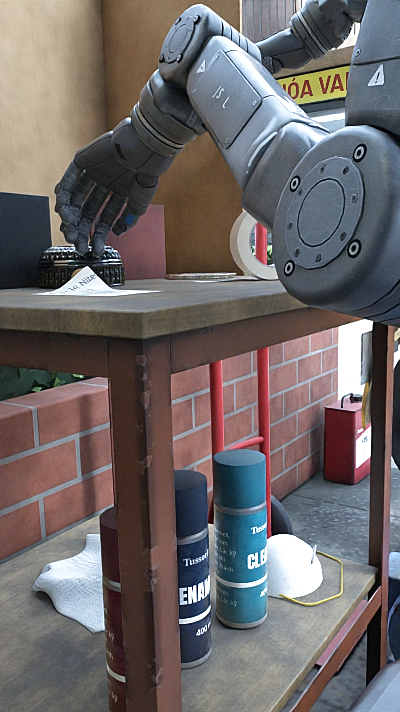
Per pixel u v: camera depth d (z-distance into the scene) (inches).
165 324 15.75
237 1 35.74
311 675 43.78
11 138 36.05
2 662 27.96
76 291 24.05
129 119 22.99
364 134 11.89
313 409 81.18
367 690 28.29
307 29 28.58
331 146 12.64
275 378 71.42
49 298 20.71
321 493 76.81
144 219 35.80
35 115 37.37
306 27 28.57
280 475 74.31
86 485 46.58
